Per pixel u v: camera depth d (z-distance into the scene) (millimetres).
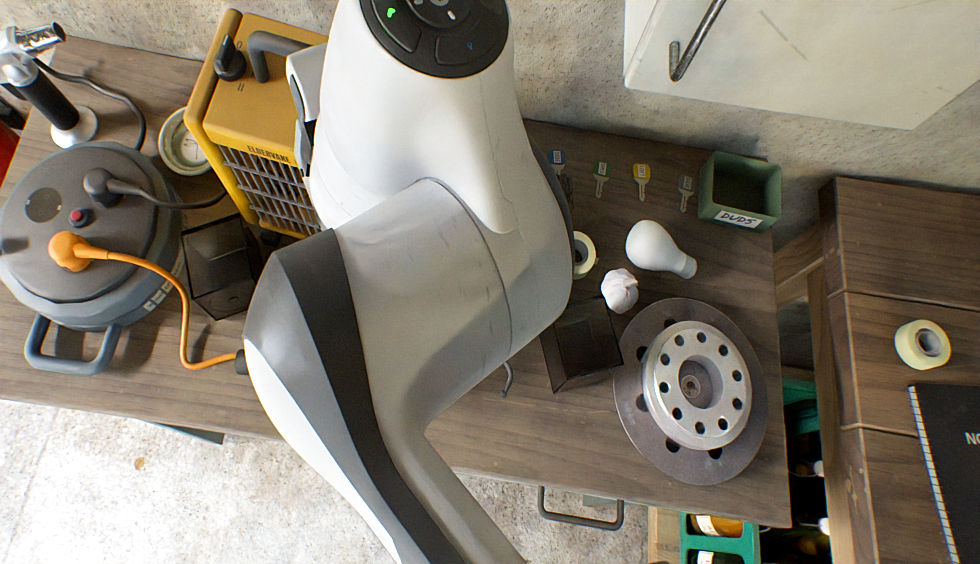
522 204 255
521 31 693
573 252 280
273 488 1467
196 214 759
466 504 215
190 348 707
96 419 1493
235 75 554
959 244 810
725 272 779
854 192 826
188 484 1459
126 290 662
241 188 648
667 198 807
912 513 700
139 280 667
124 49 826
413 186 272
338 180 318
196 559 1410
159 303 721
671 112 781
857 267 792
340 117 264
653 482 692
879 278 789
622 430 708
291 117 552
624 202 802
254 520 1443
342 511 1461
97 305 655
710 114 774
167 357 702
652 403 676
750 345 729
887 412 735
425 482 214
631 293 720
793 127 775
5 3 799
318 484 1476
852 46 475
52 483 1444
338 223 353
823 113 545
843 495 782
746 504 691
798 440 1461
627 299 721
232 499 1454
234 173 634
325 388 212
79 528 1418
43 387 684
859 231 808
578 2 645
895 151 793
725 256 786
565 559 1458
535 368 725
